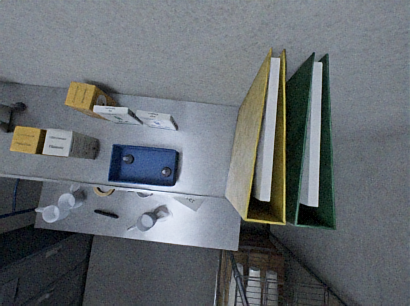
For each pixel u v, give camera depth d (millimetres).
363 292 744
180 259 1888
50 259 1359
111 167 521
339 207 925
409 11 222
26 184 1614
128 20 284
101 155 572
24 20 309
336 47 292
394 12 225
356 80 376
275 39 289
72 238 1569
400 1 211
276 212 293
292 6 232
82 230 1052
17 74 531
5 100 591
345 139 853
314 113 290
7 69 505
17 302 1139
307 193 280
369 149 788
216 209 1061
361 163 821
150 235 1048
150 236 1047
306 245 1172
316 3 224
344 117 583
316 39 280
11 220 1519
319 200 300
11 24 322
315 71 297
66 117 585
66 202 1044
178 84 481
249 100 405
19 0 269
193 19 268
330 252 953
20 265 1132
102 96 515
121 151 569
